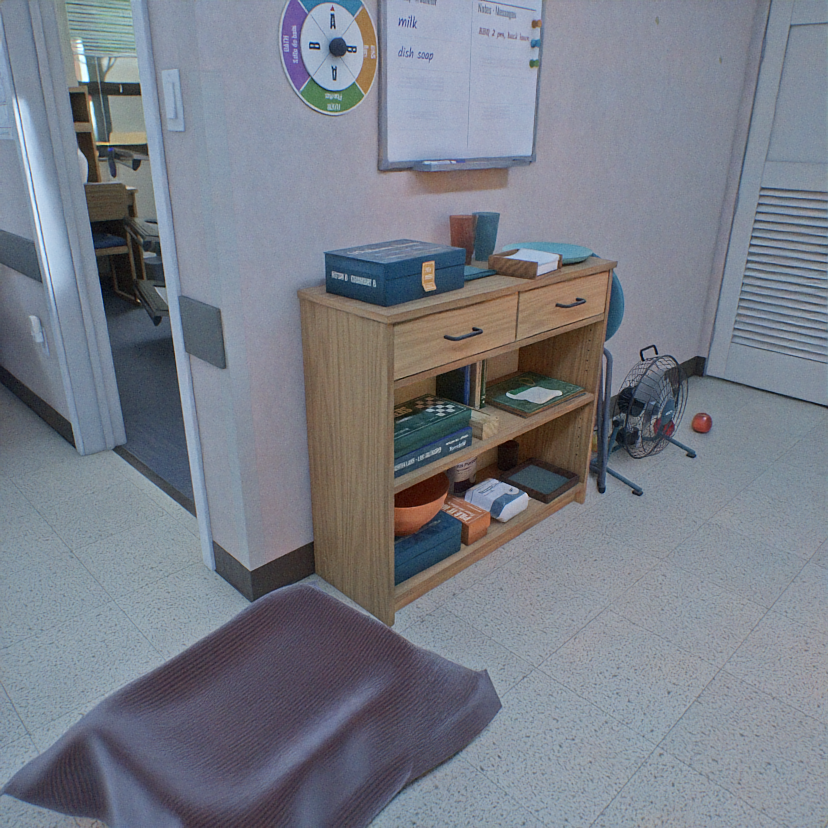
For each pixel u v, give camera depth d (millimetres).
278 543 1777
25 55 2038
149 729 1127
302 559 1850
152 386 3209
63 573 1877
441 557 1817
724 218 3119
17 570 1886
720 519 2166
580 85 2112
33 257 2309
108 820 1164
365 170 1626
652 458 2560
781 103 2842
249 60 1346
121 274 4899
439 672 1297
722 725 1416
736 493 2320
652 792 1271
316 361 1602
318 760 1075
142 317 4334
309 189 1532
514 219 2074
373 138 1615
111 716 1130
